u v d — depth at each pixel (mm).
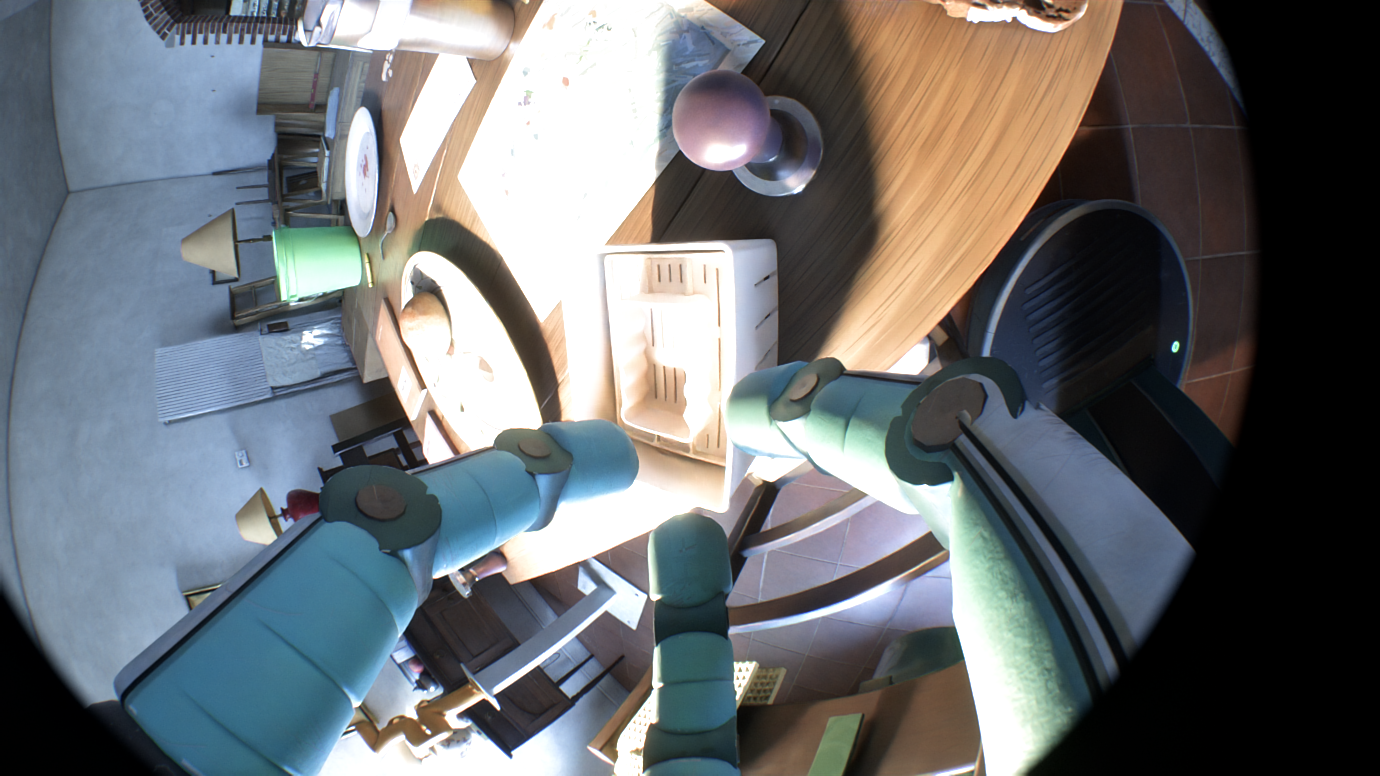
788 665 887
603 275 239
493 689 940
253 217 3354
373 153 656
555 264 344
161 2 1738
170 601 769
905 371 372
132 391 1492
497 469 62
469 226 441
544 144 335
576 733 1287
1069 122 84
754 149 132
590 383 231
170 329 2027
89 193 2002
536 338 379
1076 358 290
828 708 107
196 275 2500
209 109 2920
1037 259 350
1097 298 260
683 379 206
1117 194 288
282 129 3765
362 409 2577
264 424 2082
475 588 1650
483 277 433
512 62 353
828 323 195
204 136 3054
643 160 267
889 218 166
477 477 58
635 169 273
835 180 184
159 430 1493
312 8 680
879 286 173
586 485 74
